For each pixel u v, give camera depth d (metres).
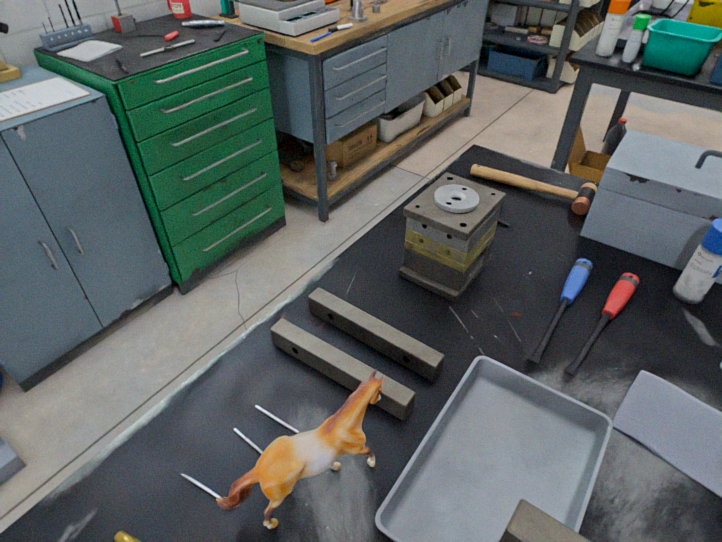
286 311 0.882
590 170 2.315
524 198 1.170
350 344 0.826
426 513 0.620
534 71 3.947
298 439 0.561
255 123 2.059
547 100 3.814
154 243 1.946
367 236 1.050
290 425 0.711
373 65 2.335
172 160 1.797
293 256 2.360
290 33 2.008
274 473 0.535
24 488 1.510
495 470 0.664
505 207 1.140
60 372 1.836
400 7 2.393
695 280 0.879
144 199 1.846
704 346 0.833
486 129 3.419
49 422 1.680
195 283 2.179
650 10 2.489
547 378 0.779
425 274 0.929
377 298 0.910
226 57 1.809
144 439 0.692
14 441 1.626
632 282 0.907
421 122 3.169
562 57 3.720
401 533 0.602
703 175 0.928
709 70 1.844
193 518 0.613
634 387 0.762
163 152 1.753
